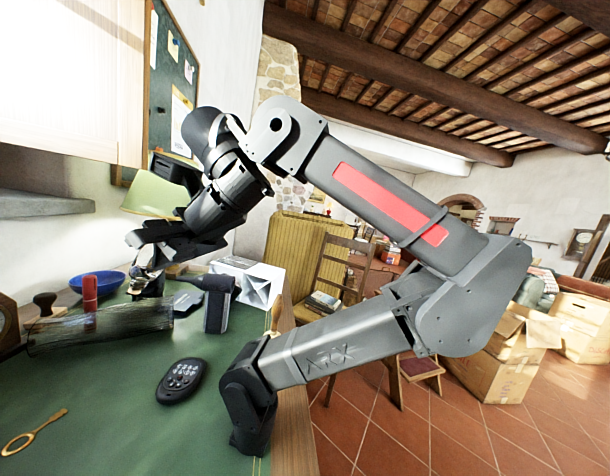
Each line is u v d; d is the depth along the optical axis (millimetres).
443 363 1572
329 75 3727
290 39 2674
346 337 198
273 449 263
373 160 8500
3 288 405
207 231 222
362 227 9553
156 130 789
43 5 341
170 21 772
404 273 236
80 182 529
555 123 3607
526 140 4663
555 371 1772
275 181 2821
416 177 9304
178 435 258
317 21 2706
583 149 3979
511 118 3442
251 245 2972
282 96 173
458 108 3456
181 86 917
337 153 173
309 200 8764
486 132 4652
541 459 995
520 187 5256
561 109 3470
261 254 3031
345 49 2756
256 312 571
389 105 4315
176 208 220
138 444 243
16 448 220
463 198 6806
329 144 174
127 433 251
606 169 3913
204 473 229
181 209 226
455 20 2363
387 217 172
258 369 229
